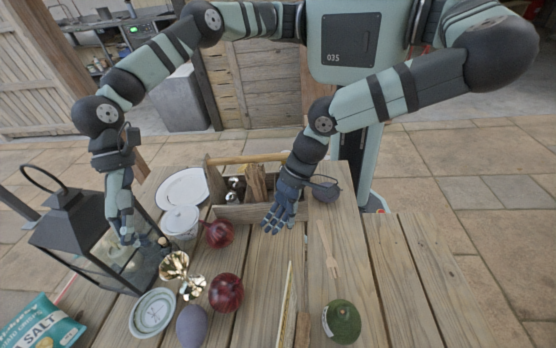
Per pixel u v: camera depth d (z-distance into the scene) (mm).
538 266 1139
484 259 1195
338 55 622
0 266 1511
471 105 2285
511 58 266
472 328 647
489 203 1437
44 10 819
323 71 673
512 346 930
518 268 1144
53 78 2243
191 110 2360
